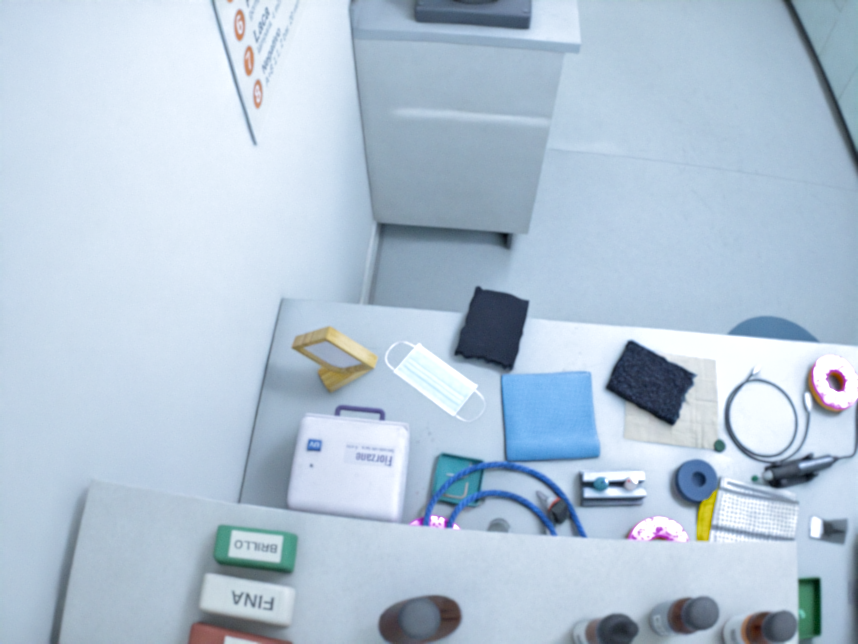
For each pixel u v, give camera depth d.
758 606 0.446
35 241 0.433
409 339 1.098
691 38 2.864
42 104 0.416
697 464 0.963
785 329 1.407
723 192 2.396
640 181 2.417
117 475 0.585
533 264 2.236
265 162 0.978
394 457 0.899
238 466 0.964
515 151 1.829
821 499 0.947
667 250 2.264
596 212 2.344
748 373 1.060
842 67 2.476
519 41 1.484
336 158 1.502
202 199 0.750
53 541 0.468
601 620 0.375
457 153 1.862
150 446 0.658
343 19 1.406
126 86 0.537
